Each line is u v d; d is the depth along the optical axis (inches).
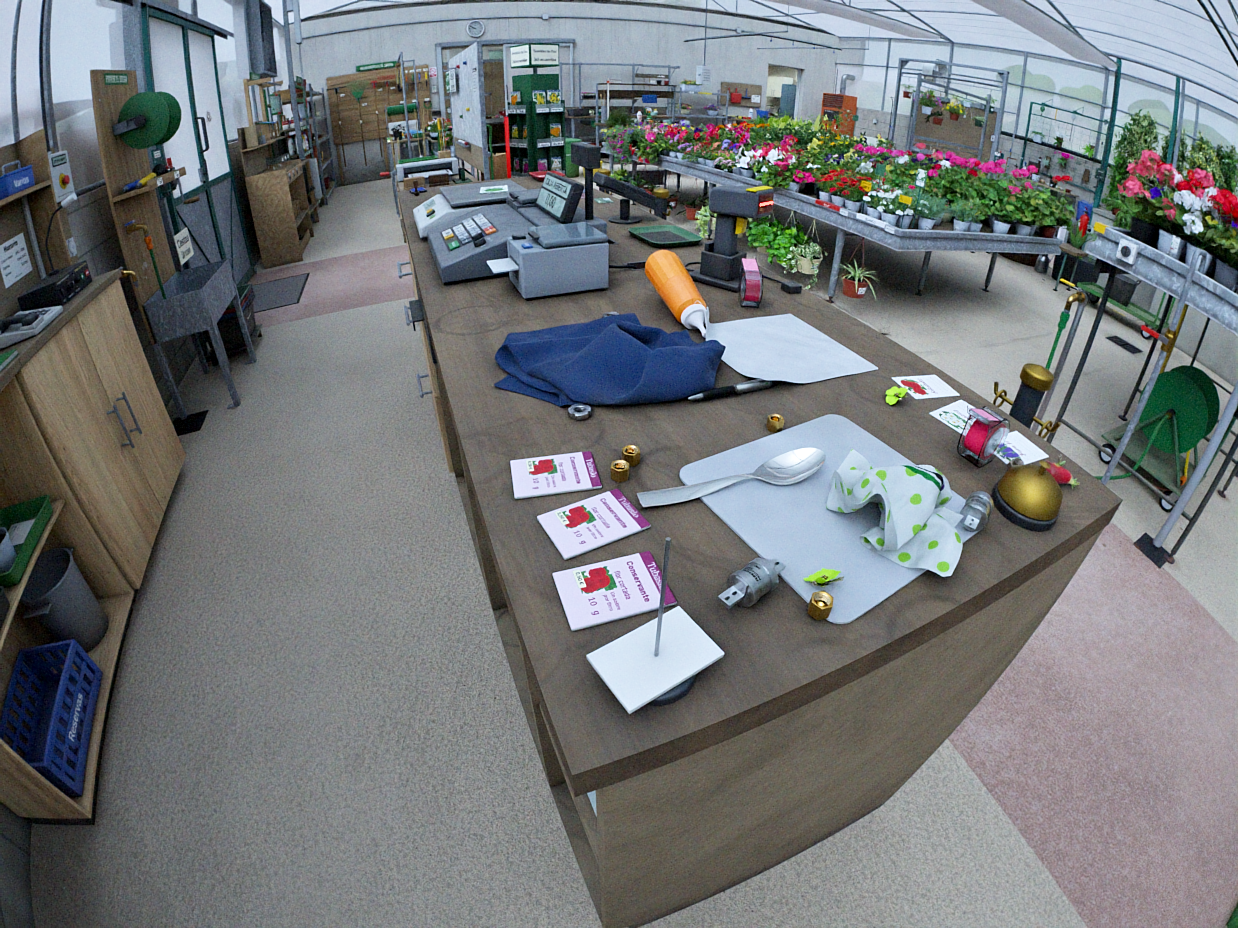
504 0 308.40
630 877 21.94
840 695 16.56
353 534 69.69
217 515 71.78
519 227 43.14
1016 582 18.44
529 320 35.15
